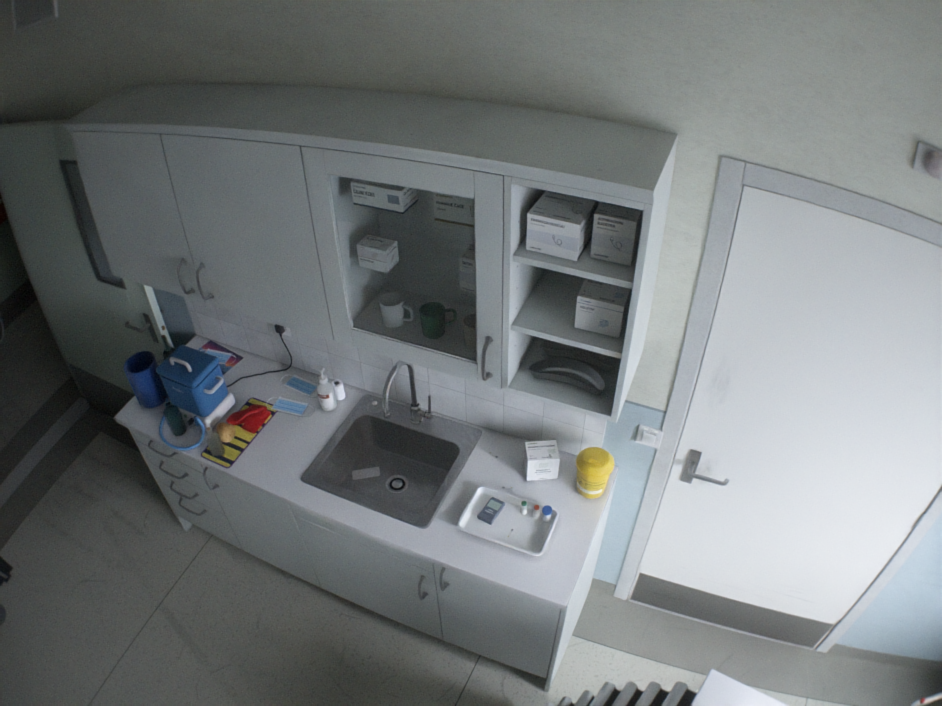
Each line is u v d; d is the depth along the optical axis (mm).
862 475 1902
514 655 2440
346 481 2547
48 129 2304
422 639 2781
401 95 1732
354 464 2611
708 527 2365
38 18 2074
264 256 1929
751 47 1298
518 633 2294
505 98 1656
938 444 1687
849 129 1304
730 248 1656
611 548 2687
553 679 2602
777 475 2064
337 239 1766
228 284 2091
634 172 1340
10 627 2631
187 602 2888
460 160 1432
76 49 2137
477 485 2312
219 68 1951
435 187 1525
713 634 2722
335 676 2639
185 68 2004
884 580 2125
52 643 2614
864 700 2328
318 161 1615
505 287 1628
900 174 1300
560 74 1551
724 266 1695
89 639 2670
